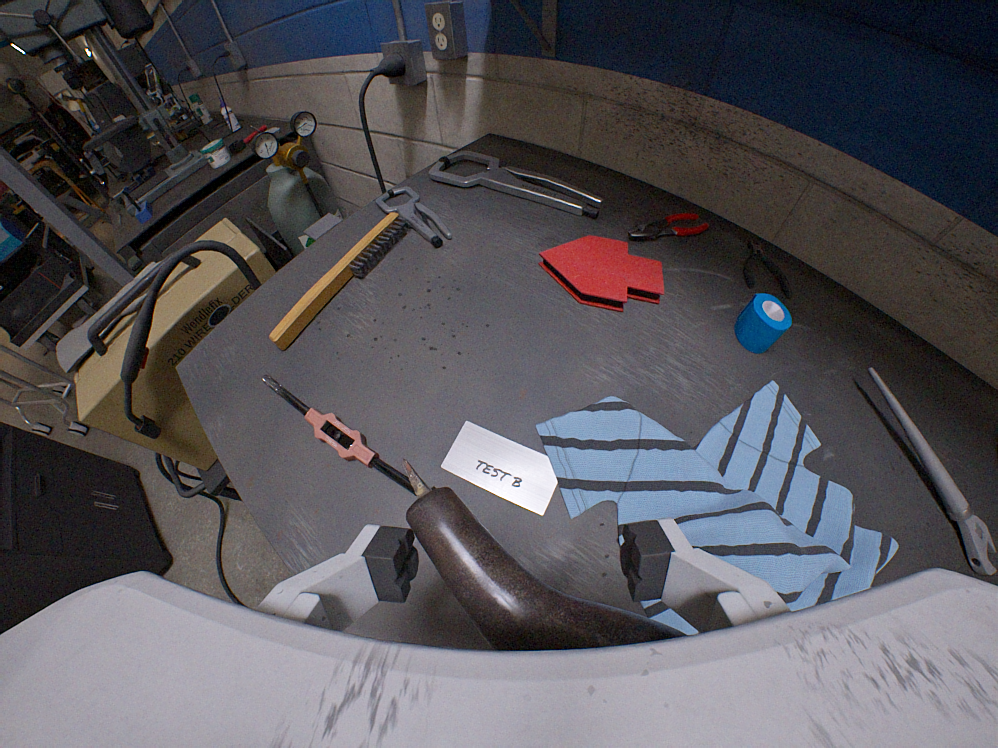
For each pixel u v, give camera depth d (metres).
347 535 0.264
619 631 0.066
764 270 0.403
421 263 0.432
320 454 0.304
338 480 0.290
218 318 0.449
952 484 0.198
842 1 0.189
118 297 0.533
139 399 0.501
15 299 1.333
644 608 0.217
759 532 0.196
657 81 0.398
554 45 0.441
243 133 1.179
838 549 0.189
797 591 0.164
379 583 0.080
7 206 1.218
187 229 0.939
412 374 0.346
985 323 0.258
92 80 2.083
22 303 1.380
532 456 0.294
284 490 0.285
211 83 1.385
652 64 0.382
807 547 0.179
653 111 0.440
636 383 0.326
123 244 0.775
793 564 0.171
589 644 0.065
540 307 0.382
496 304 0.388
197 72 1.346
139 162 1.096
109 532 0.771
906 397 0.281
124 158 1.031
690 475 0.259
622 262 0.387
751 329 0.317
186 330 0.540
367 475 0.293
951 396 0.272
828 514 0.214
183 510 1.084
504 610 0.077
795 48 0.252
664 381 0.324
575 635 0.068
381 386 0.341
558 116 0.556
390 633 0.220
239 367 0.365
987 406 0.255
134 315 0.536
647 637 0.064
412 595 0.237
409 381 0.342
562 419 0.309
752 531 0.198
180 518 1.065
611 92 0.458
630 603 0.222
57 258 1.501
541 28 0.431
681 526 0.226
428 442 0.307
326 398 0.337
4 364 1.700
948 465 0.229
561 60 0.461
